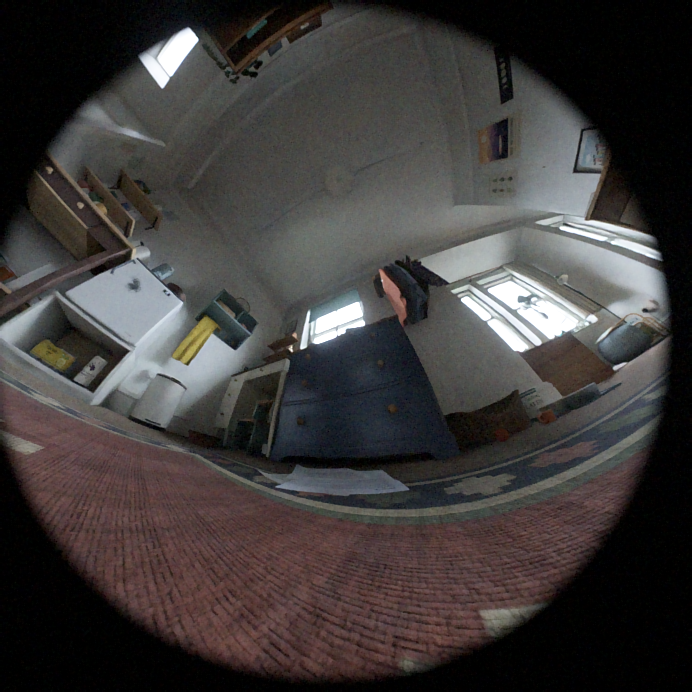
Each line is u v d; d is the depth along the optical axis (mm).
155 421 507
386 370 634
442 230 1755
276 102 627
